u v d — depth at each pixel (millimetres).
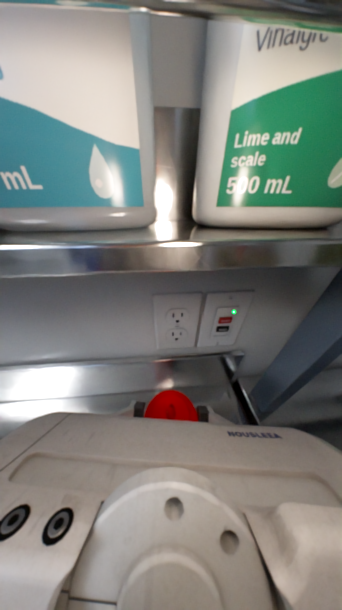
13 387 258
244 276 181
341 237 54
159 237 53
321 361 172
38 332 207
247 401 289
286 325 243
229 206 69
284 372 214
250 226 75
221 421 118
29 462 66
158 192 122
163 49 84
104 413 270
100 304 187
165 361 248
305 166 58
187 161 112
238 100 52
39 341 217
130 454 71
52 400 289
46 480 58
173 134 103
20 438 76
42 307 183
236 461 71
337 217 72
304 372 186
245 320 227
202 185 74
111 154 54
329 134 53
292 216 69
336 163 58
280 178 60
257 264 55
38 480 58
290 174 59
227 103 54
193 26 81
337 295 146
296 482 63
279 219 70
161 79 91
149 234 60
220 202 70
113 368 247
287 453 77
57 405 281
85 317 198
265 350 282
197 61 88
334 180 61
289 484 62
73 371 243
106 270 52
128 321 208
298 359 191
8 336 206
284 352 213
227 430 94
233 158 60
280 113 50
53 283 165
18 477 59
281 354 218
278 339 264
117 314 199
